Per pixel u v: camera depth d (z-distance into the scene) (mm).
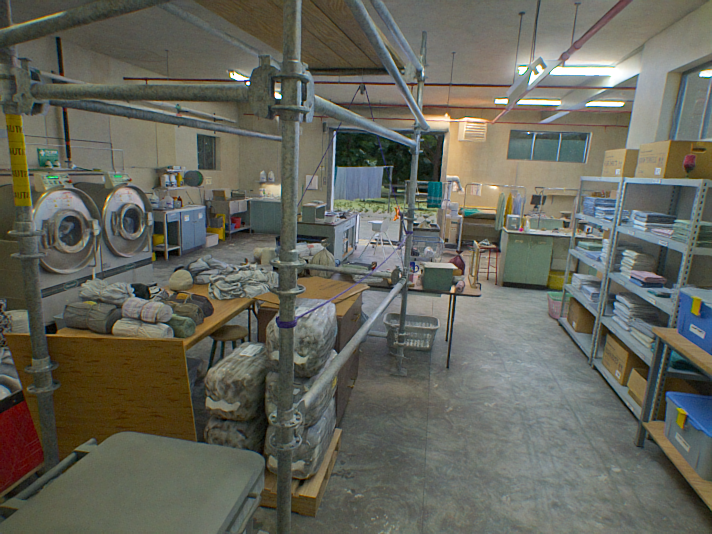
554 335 5214
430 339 4799
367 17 1682
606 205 4896
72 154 6485
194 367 3355
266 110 1328
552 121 10319
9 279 4085
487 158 10734
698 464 2534
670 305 3123
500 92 8372
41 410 1853
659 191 4310
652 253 4339
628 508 2516
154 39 5875
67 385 1953
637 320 3716
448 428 3209
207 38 5692
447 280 4045
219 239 10441
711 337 2513
